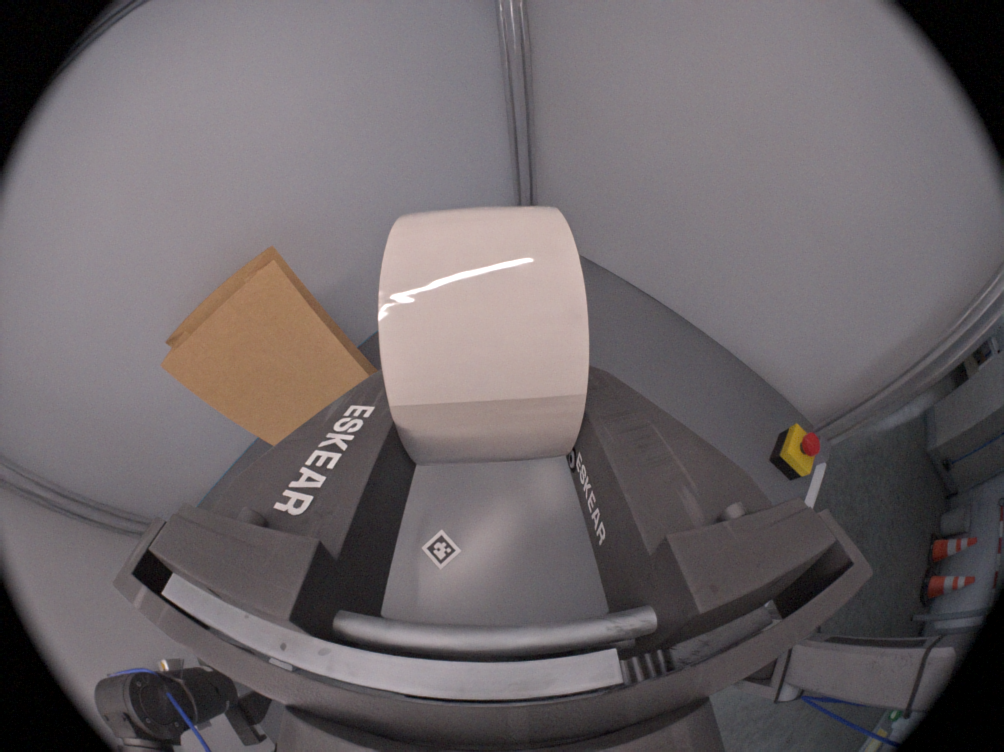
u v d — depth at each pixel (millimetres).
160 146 121
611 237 559
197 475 401
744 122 216
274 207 302
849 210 170
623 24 207
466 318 64
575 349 66
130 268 167
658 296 569
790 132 175
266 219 304
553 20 256
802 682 75
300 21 133
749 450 400
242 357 263
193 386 233
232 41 96
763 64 133
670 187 383
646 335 536
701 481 51
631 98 307
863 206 149
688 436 65
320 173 321
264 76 164
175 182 167
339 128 292
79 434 141
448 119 393
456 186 509
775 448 384
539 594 342
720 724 446
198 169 183
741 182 284
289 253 365
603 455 62
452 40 277
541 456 89
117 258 143
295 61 176
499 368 66
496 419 72
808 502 330
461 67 327
